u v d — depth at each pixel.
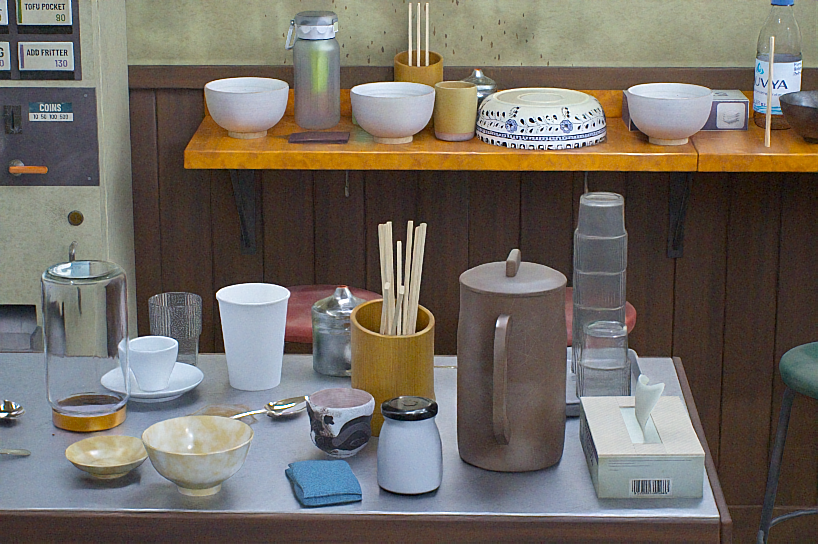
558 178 4.203
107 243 3.935
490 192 4.214
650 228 4.225
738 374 4.303
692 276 4.249
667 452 2.192
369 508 2.175
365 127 3.901
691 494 2.201
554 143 3.856
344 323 2.570
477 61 4.144
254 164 3.864
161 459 2.176
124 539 2.170
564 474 2.268
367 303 2.417
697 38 4.118
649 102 3.845
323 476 2.220
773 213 4.209
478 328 2.243
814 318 4.265
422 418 2.186
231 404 2.491
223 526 2.162
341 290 2.590
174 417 2.447
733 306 4.264
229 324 2.517
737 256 4.235
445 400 2.504
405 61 4.095
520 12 4.115
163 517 2.162
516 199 4.217
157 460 2.183
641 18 4.111
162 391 2.511
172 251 4.268
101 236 3.870
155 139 4.207
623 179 4.200
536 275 2.252
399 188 4.218
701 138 3.958
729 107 4.013
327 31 3.985
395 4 4.118
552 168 3.849
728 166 3.838
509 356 2.234
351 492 2.188
